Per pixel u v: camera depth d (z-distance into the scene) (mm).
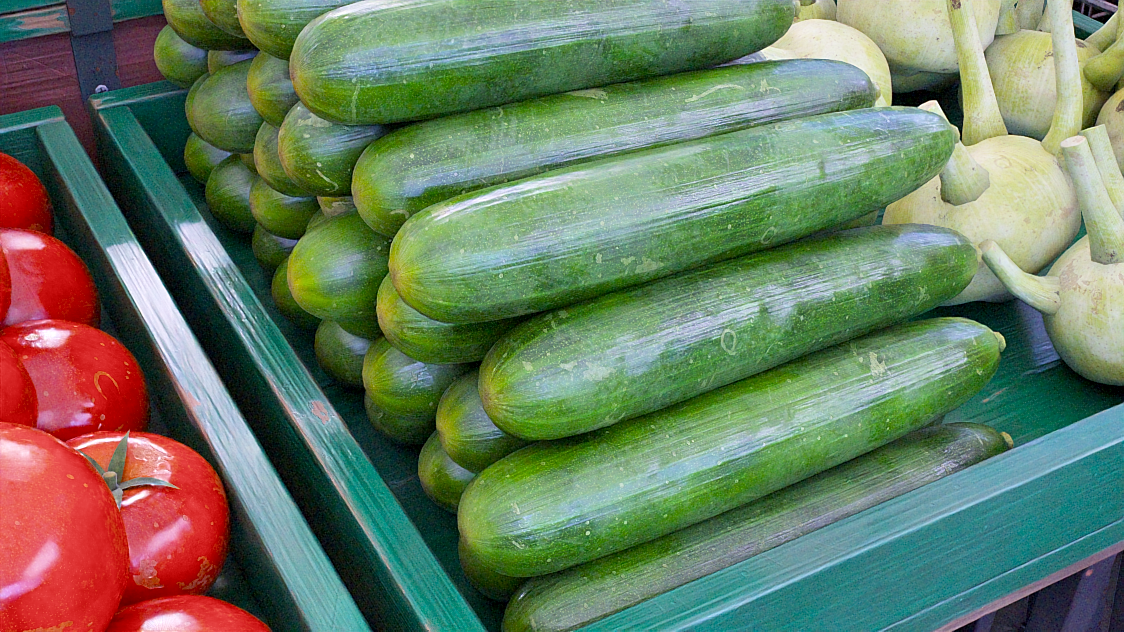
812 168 504
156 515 475
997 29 791
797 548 479
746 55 572
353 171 497
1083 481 530
